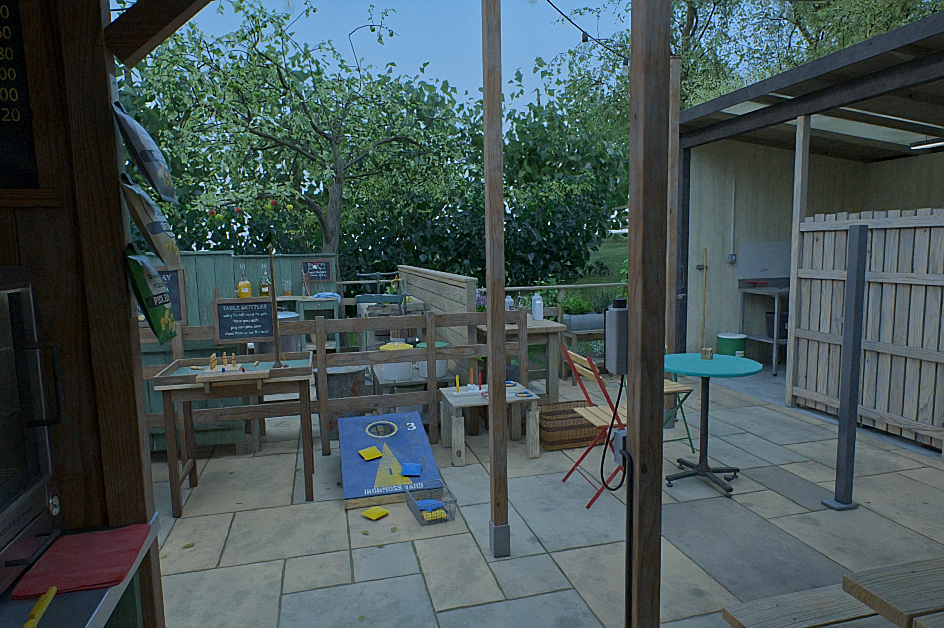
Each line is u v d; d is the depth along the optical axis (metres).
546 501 3.302
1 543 0.909
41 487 1.043
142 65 18.426
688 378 6.199
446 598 2.407
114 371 1.113
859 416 4.413
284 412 4.022
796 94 4.975
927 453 3.899
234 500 3.400
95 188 1.072
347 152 9.722
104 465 1.127
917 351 3.922
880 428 4.250
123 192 1.058
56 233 1.080
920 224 3.860
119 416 1.124
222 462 4.020
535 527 2.999
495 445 2.655
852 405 3.067
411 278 6.963
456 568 2.631
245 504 3.344
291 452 4.196
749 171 6.512
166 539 2.966
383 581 2.540
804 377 4.903
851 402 3.063
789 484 3.458
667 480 3.448
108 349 1.106
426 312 4.170
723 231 6.519
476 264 11.024
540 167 21.878
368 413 5.142
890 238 4.103
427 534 2.950
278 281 7.620
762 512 3.112
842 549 2.722
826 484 3.445
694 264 6.471
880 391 4.235
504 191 11.300
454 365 4.866
